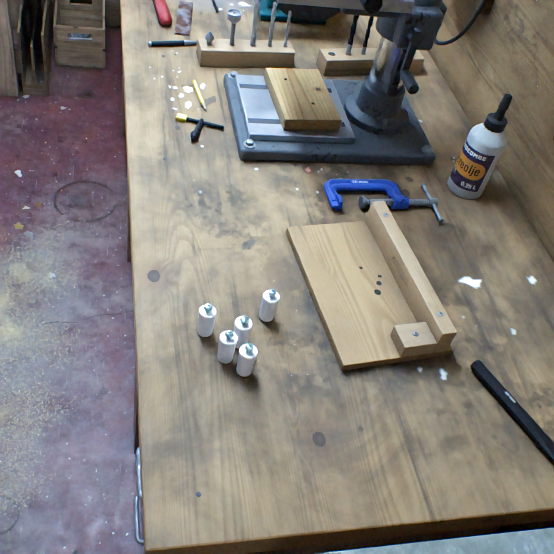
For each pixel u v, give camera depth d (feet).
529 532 2.060
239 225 3.195
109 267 6.723
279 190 3.414
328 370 2.713
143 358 2.610
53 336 6.072
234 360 2.672
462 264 3.262
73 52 8.786
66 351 5.989
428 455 2.526
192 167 3.425
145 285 2.856
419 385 2.736
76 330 6.156
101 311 6.345
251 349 2.520
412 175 3.679
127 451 5.451
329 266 3.044
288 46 4.179
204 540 2.182
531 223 3.559
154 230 3.083
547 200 3.428
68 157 7.729
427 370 2.795
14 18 9.248
